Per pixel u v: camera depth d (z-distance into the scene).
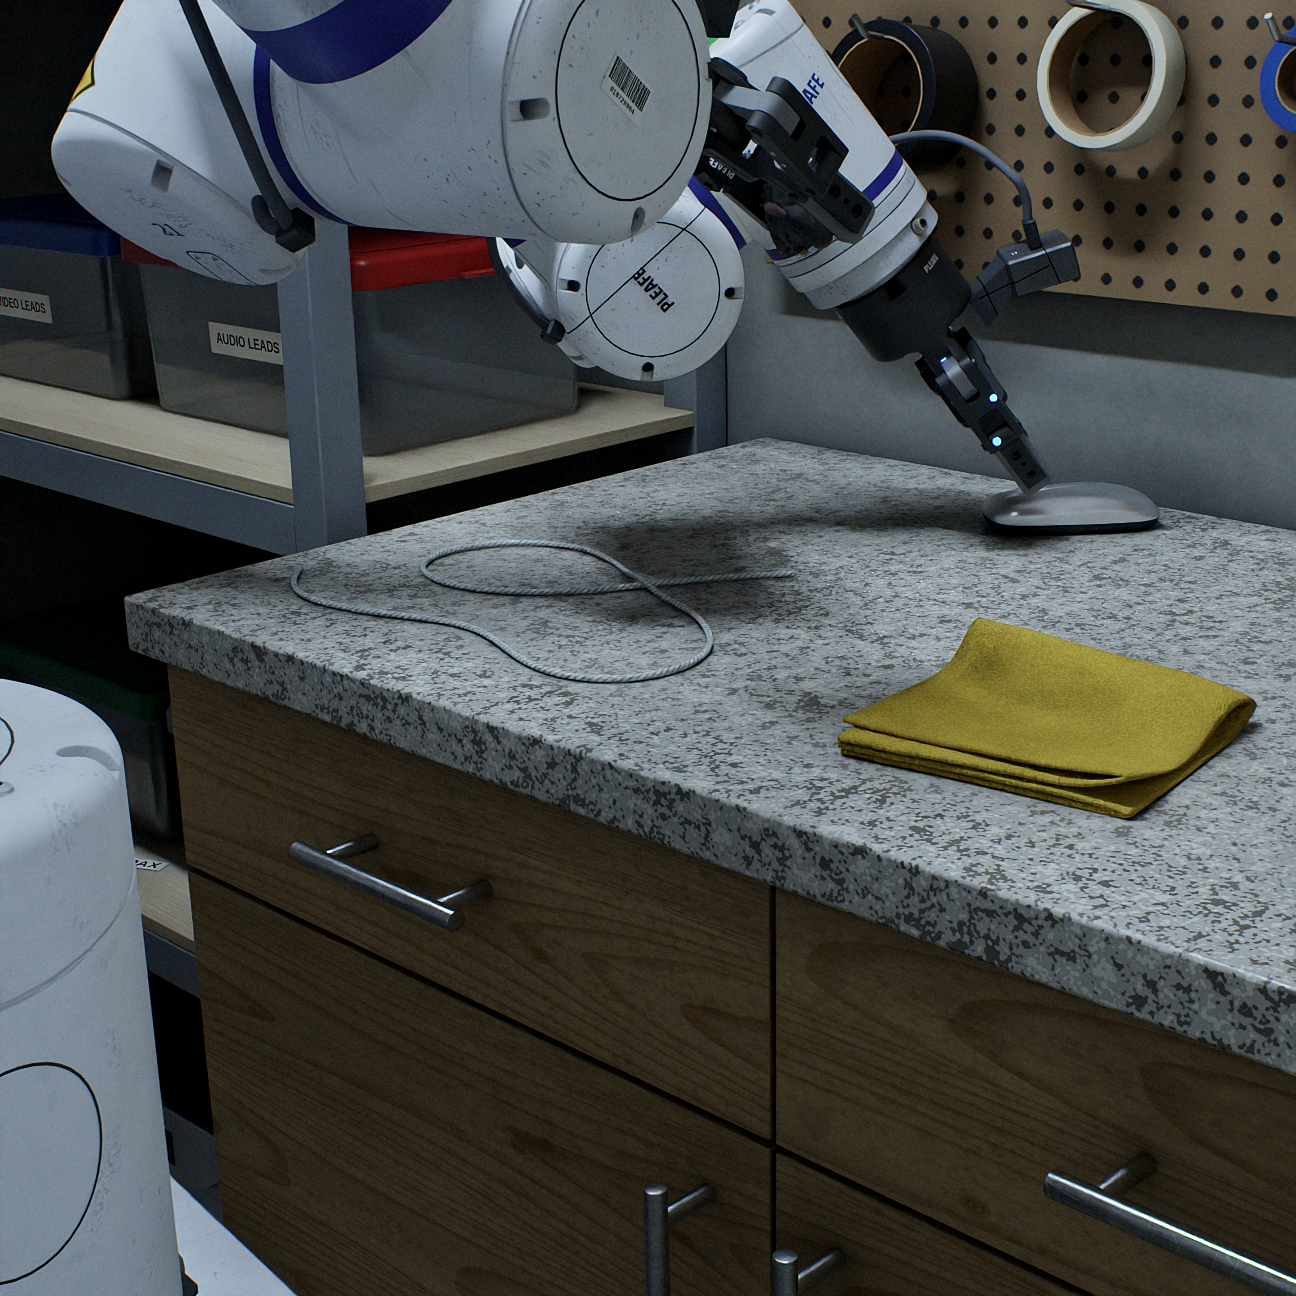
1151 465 1.414
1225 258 1.314
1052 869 0.849
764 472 1.535
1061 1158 0.873
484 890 1.106
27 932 0.477
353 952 1.220
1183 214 1.328
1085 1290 0.881
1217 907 0.811
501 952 1.117
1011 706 1.004
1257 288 1.304
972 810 0.911
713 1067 1.017
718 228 1.089
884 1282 0.967
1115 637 1.140
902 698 1.010
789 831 0.907
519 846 1.084
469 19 0.645
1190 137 1.311
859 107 1.246
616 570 1.291
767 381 1.642
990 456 1.507
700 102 0.699
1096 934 0.802
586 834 1.043
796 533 1.366
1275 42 1.256
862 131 1.239
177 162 0.736
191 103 0.736
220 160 0.737
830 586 1.247
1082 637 1.141
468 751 1.056
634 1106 1.067
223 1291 0.778
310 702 1.146
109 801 0.507
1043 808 0.911
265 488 1.458
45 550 2.156
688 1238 1.062
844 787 0.940
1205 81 1.295
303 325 1.378
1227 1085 0.804
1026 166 1.402
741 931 0.979
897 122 1.468
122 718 2.198
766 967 0.973
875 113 1.467
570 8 0.644
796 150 0.895
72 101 0.764
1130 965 0.794
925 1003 0.907
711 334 1.102
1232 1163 0.811
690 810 0.949
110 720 2.193
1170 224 1.336
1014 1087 0.882
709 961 1.000
